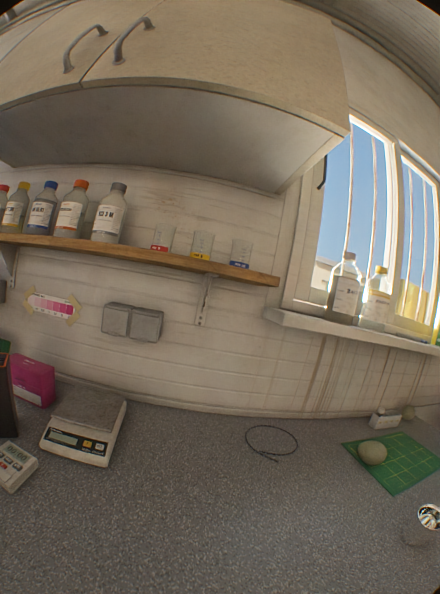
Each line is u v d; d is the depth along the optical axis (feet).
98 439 1.056
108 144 1.169
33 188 1.389
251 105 0.736
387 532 0.597
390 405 2.193
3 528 0.298
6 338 1.539
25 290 1.519
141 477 0.978
